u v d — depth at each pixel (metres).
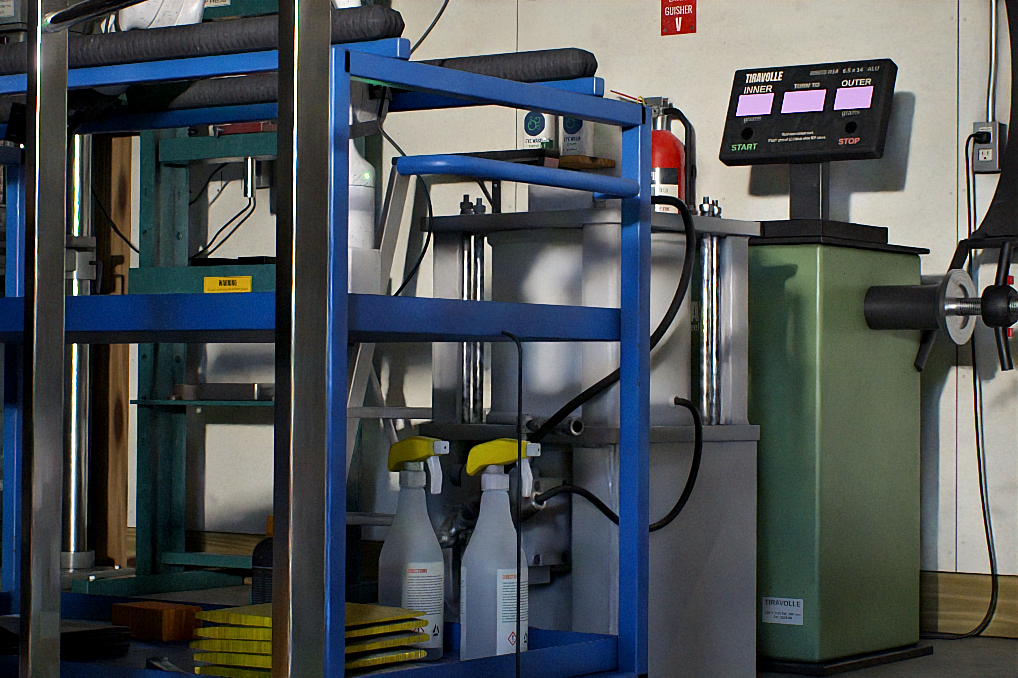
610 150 6.046
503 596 3.044
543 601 4.083
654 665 3.992
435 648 3.145
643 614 3.086
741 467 4.199
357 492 6.142
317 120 1.759
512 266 4.110
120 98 3.331
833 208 5.689
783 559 4.753
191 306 2.686
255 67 2.790
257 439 6.683
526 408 4.078
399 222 6.014
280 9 1.771
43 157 2.206
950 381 5.510
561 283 4.051
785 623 4.747
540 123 6.031
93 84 2.939
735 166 5.842
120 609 3.416
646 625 3.092
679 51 5.938
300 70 1.752
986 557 5.451
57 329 2.210
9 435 3.725
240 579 6.667
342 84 2.589
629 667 3.079
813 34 5.729
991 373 5.454
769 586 4.769
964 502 5.485
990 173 5.466
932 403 5.535
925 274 5.552
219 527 6.755
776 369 4.771
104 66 2.927
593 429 3.929
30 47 2.220
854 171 5.660
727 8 5.864
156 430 6.461
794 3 5.760
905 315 4.822
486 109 6.265
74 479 6.669
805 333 4.736
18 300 2.841
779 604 4.755
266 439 6.664
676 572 4.044
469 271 4.167
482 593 3.045
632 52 6.016
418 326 2.750
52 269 2.209
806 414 4.731
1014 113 5.387
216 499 6.763
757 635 4.782
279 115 1.770
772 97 5.267
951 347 5.511
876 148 5.080
